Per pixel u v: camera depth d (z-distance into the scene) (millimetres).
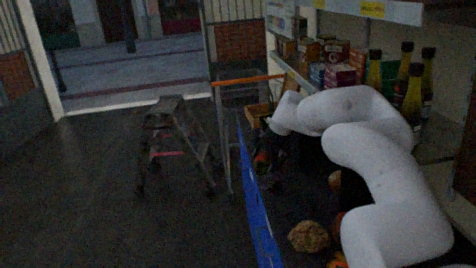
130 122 4527
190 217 2505
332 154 588
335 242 920
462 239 803
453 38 771
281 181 1233
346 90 676
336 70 989
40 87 4518
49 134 4412
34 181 3242
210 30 4594
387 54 998
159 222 2483
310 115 722
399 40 997
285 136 1052
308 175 1252
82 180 3175
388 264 406
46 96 4636
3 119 3780
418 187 465
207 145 2965
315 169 1286
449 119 800
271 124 1047
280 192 1169
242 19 4479
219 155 3388
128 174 3203
